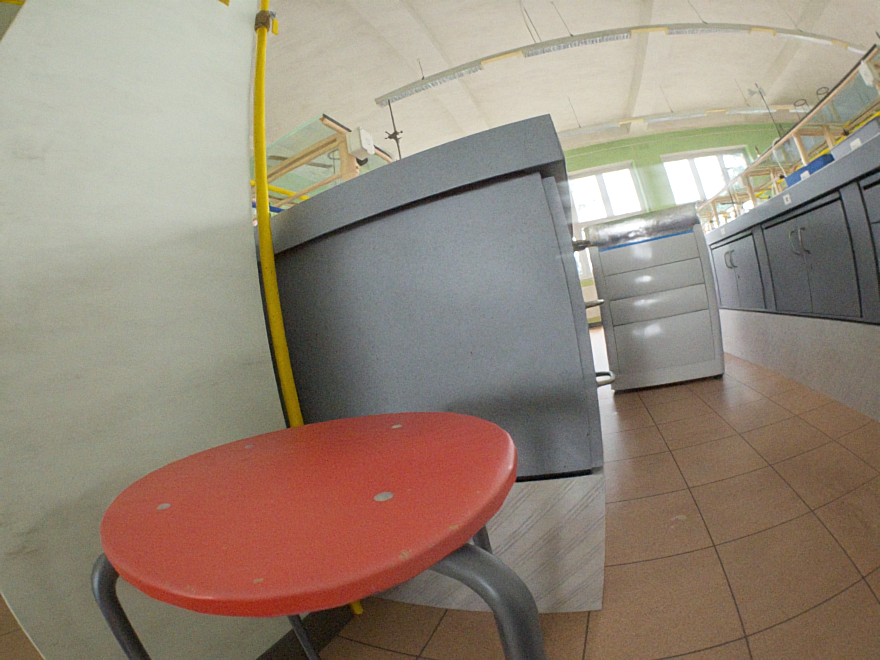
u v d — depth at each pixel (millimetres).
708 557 503
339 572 107
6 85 149
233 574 103
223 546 125
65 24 205
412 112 5112
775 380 1233
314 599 99
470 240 573
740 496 639
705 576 455
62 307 293
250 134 4579
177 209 481
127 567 97
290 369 657
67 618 165
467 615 600
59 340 285
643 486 921
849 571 179
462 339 589
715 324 1611
